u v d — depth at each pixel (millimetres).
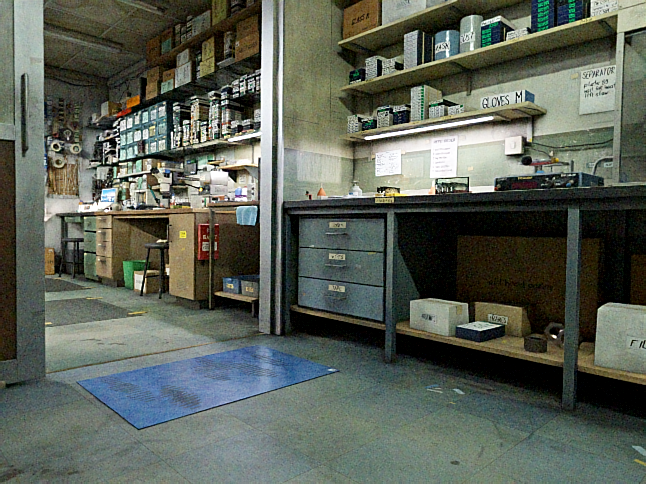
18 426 1476
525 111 2273
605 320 1643
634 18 1512
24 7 1825
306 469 1238
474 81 2577
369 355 2347
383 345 2549
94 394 1750
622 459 1315
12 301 1838
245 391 1803
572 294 1644
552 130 2288
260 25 3577
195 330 2851
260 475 1205
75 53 5471
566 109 2242
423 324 2186
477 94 2565
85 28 4766
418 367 2156
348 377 2000
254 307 3251
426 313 2173
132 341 2564
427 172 2800
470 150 2599
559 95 2263
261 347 2458
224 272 3708
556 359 1736
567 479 1206
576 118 2211
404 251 2387
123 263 4657
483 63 2479
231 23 3857
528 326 2129
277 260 2750
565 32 2076
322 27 2980
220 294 3508
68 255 5893
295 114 2849
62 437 1404
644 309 1661
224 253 3702
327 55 3018
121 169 5453
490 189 2513
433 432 1472
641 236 2032
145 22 4606
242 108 4052
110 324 2989
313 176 2969
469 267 2477
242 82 3794
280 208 2724
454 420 1567
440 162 2730
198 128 4261
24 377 1866
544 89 2313
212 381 1913
